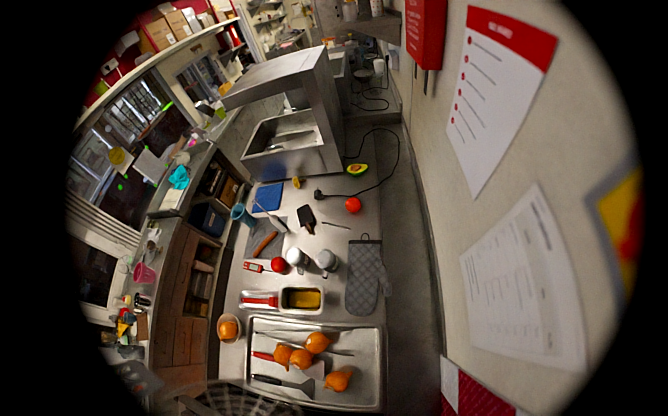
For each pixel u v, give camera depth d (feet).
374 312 1.951
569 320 0.311
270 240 2.552
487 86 0.709
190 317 3.418
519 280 0.618
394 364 1.620
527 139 0.536
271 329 1.967
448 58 1.034
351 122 3.576
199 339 3.417
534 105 0.451
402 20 1.868
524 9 0.293
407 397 1.396
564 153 0.367
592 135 0.248
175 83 4.071
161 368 2.031
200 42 4.582
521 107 0.520
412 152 2.787
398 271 2.147
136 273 2.331
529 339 0.477
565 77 0.278
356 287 2.053
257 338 1.915
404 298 1.978
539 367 0.373
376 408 1.337
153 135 8.743
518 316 0.584
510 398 0.456
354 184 2.882
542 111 0.421
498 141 0.733
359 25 1.985
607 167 0.218
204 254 4.747
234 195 6.049
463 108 1.023
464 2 0.591
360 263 2.194
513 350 0.558
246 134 6.182
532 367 0.410
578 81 0.238
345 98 3.164
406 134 3.063
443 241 1.747
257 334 1.887
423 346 1.670
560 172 0.397
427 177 2.197
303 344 1.676
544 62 0.329
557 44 0.250
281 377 1.644
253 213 2.916
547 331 0.395
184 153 4.403
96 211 2.004
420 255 2.198
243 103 1.829
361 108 3.508
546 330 0.401
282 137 3.149
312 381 1.597
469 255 1.156
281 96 8.858
